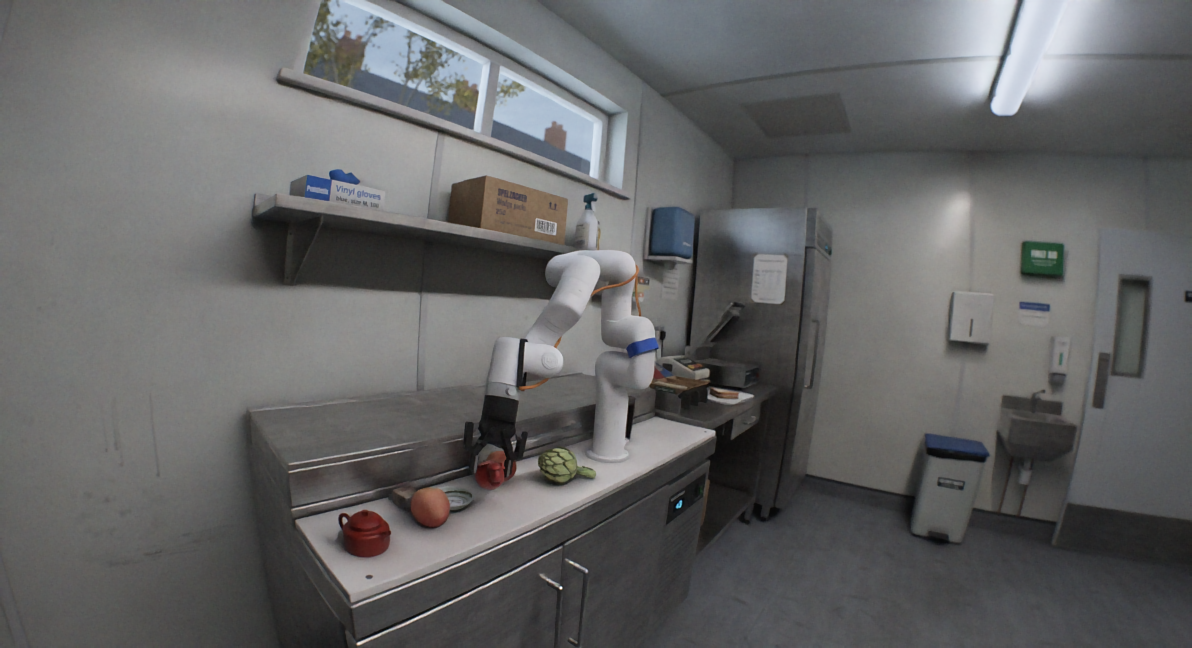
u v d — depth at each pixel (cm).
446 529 77.7
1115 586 139.1
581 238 174.8
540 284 184.3
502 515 86.4
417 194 134.8
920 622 149.7
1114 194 179.8
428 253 140.3
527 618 85.8
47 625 53.0
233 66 84.4
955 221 247.7
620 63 213.6
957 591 167.1
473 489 97.0
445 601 69.2
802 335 246.4
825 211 304.6
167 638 75.4
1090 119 155.0
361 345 124.5
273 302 102.3
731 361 267.7
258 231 97.2
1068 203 199.6
